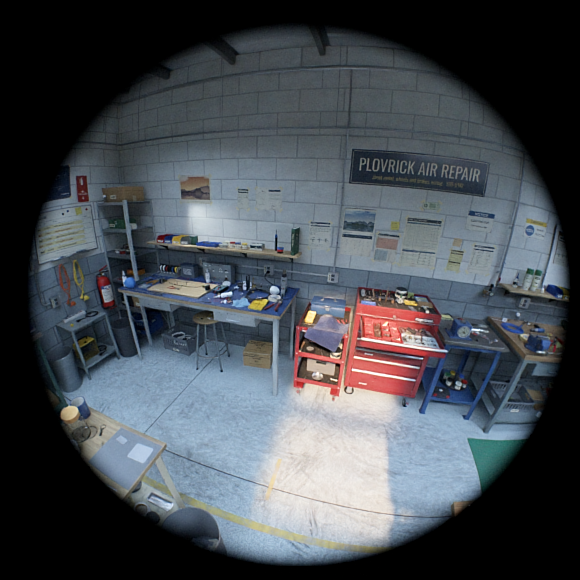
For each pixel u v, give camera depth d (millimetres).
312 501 1429
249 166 2247
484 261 2031
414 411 2181
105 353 2459
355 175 2056
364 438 1907
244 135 2151
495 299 2120
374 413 2160
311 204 2240
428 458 1717
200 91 2078
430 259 2152
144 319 2784
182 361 2709
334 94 1855
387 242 2195
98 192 2378
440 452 1760
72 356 2048
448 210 1970
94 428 969
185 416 2005
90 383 2206
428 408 2214
